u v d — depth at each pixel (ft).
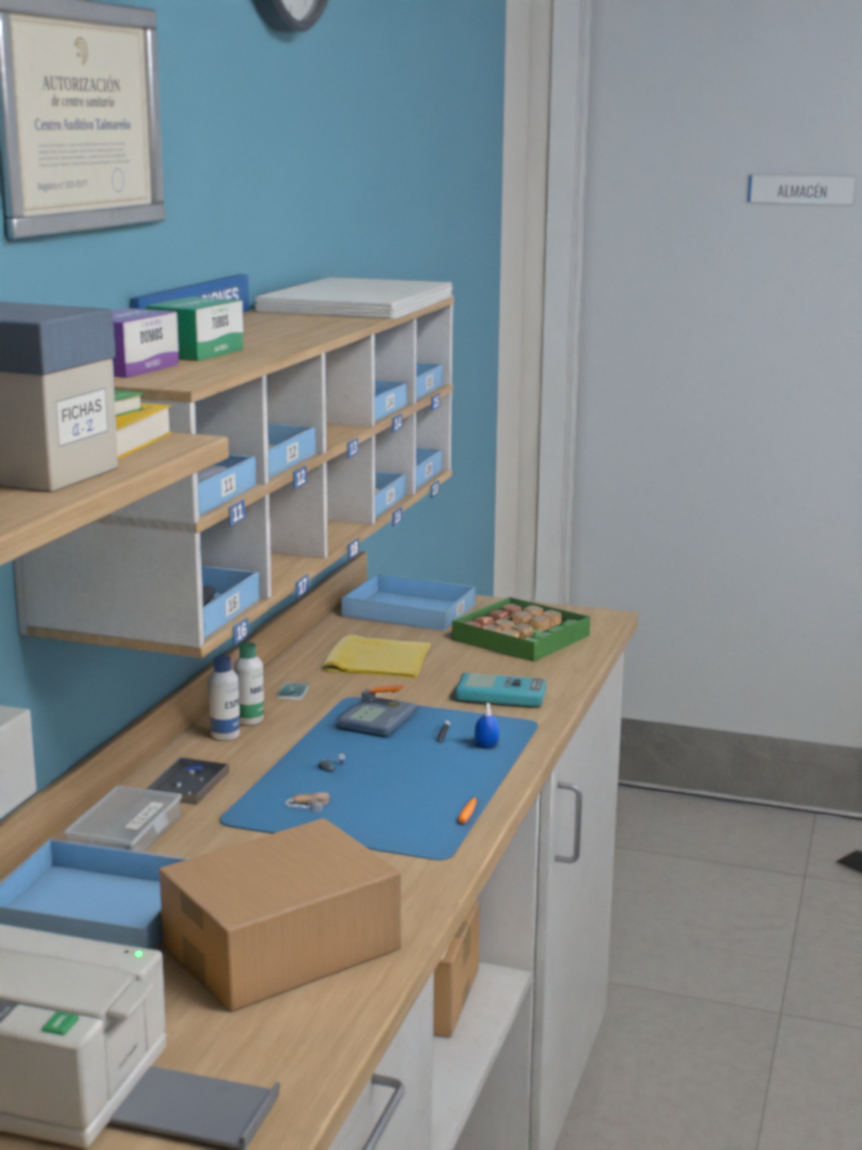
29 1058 3.986
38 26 5.203
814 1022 9.731
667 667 12.700
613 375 12.134
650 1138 8.609
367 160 8.413
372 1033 4.572
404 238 9.143
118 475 4.245
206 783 6.255
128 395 4.658
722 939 10.706
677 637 12.597
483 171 10.611
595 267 11.932
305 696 7.220
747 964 10.392
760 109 11.214
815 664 12.292
